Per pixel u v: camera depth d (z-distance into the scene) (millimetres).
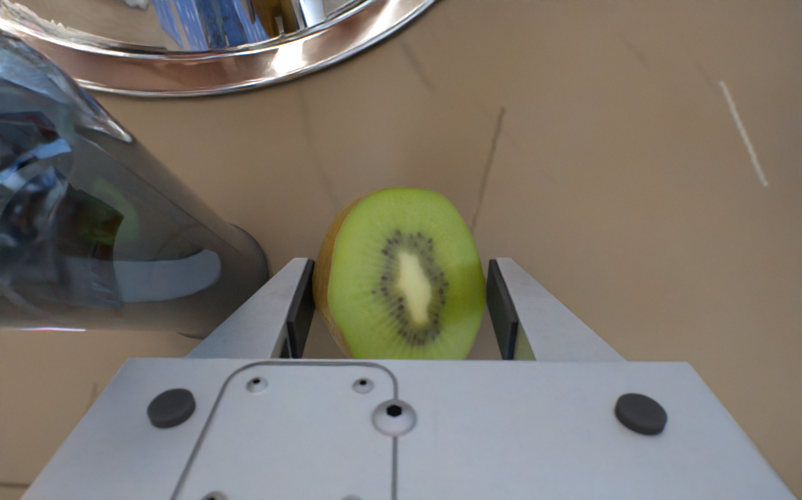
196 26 171
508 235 170
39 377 158
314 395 66
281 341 112
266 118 178
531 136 178
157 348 161
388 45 185
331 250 120
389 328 127
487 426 60
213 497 52
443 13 188
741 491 52
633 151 177
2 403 156
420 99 180
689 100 182
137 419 63
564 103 181
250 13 170
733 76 184
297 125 177
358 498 51
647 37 187
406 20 183
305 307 131
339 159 175
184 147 175
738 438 58
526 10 189
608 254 169
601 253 169
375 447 58
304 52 182
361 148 176
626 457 56
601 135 179
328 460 56
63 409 156
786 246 171
